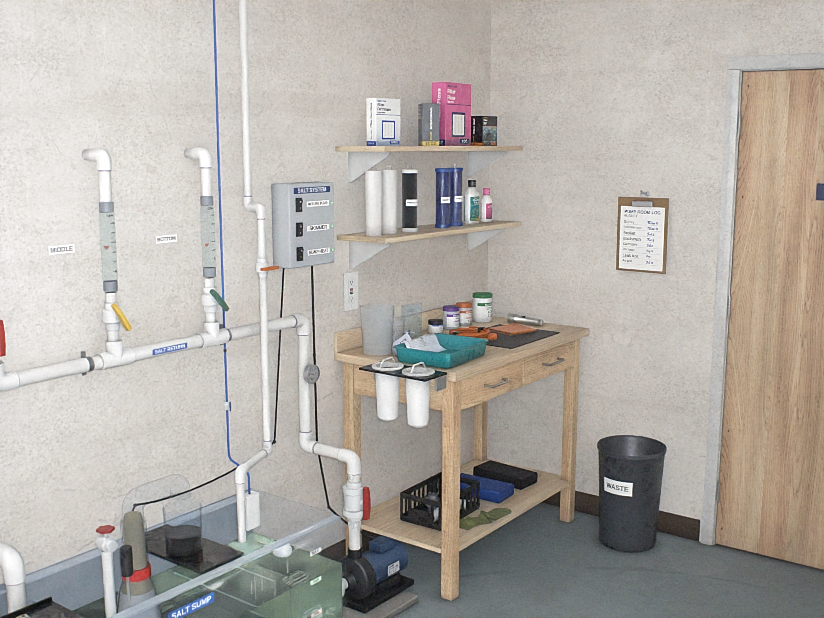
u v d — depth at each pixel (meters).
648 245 4.048
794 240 3.725
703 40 3.826
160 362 3.069
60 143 2.697
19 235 2.625
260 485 3.499
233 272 3.283
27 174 2.625
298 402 3.618
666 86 3.946
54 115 2.672
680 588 3.699
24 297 2.658
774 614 3.485
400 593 3.600
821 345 3.718
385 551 3.581
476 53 4.332
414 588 3.706
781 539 3.920
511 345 3.861
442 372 3.418
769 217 3.771
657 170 4.021
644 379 4.191
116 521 2.993
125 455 2.995
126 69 2.847
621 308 4.210
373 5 3.724
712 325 3.971
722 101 3.816
